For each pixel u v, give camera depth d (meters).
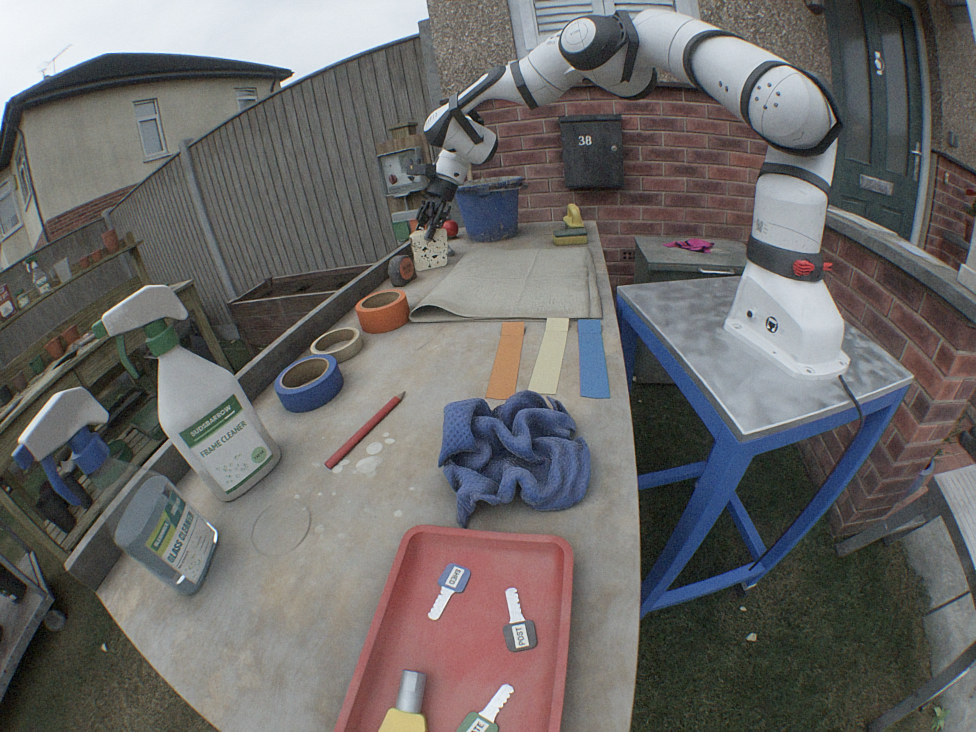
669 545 0.485
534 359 0.500
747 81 0.241
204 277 2.602
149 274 2.824
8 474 0.684
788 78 0.202
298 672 0.185
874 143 0.892
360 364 0.560
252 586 0.250
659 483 0.939
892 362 0.310
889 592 0.464
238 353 2.600
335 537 0.296
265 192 1.985
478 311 0.639
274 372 0.560
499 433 0.334
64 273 1.065
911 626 0.322
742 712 0.434
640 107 1.251
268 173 1.898
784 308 0.358
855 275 0.713
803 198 0.300
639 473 1.181
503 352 0.525
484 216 1.031
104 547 0.241
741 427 0.306
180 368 0.278
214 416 0.306
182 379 0.279
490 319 0.621
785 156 0.325
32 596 0.506
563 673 0.164
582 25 0.374
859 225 0.668
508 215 1.045
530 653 0.191
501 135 1.500
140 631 0.187
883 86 0.666
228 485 0.330
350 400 0.480
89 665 0.498
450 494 0.327
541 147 1.488
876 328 0.629
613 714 0.145
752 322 0.424
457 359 0.529
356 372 0.541
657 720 0.509
